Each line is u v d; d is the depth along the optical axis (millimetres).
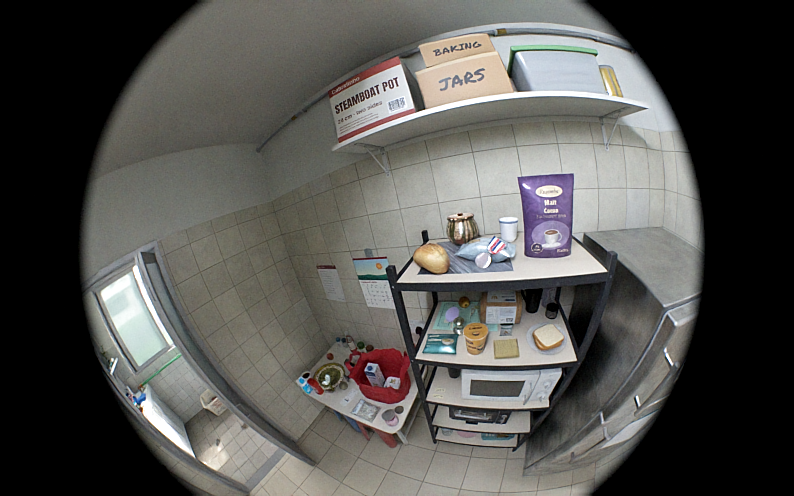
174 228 694
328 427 1359
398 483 771
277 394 1195
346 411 946
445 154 778
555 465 337
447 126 680
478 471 721
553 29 255
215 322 904
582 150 488
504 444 788
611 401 197
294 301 1553
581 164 514
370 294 1256
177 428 613
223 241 1028
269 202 1384
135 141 255
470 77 426
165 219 631
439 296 1057
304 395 1436
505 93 401
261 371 1134
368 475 862
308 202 1223
